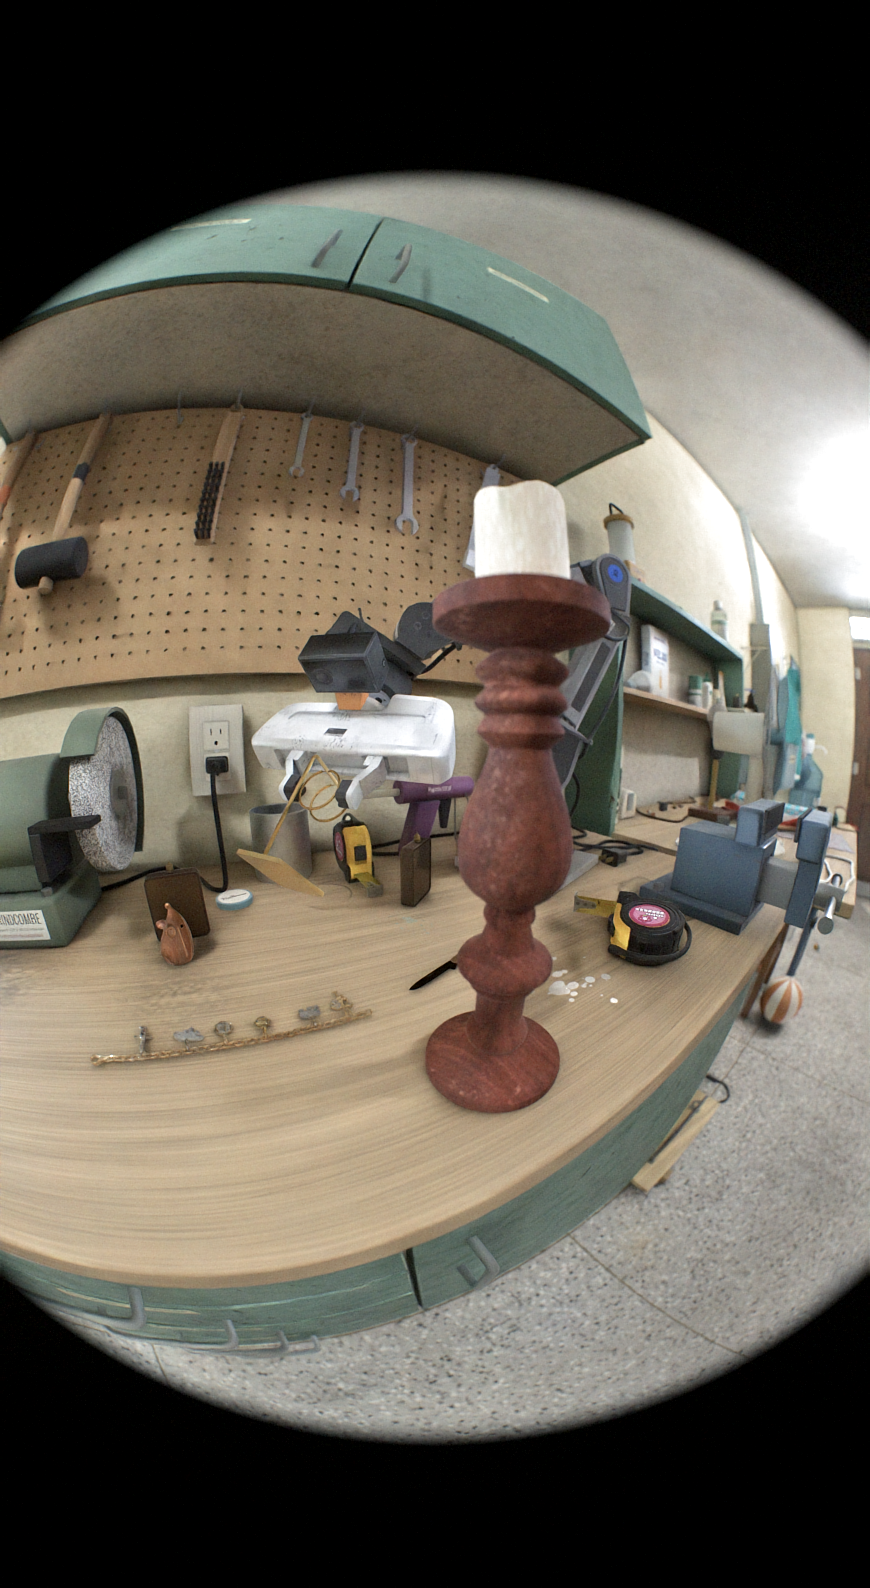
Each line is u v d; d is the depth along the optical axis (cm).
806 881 23.4
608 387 31.1
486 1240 18.1
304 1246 7.0
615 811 67.8
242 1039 17.8
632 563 63.6
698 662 101.0
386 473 45.3
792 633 196.3
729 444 76.1
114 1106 10.7
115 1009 17.8
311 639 30.2
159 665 37.8
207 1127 11.8
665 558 87.0
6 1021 11.8
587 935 31.6
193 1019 19.1
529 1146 12.4
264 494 38.2
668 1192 49.4
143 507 30.4
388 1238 8.0
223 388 26.5
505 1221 17.8
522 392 33.5
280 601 43.6
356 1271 11.1
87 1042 14.1
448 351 25.9
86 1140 7.9
